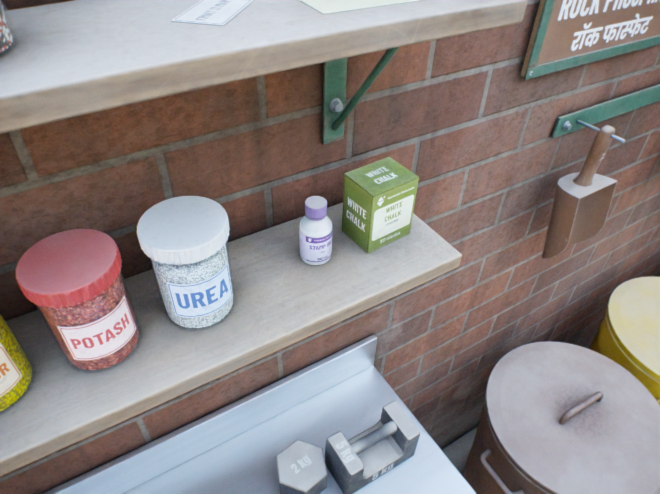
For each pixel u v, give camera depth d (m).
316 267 0.600
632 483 1.019
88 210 0.513
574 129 0.916
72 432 0.438
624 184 1.214
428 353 1.170
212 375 0.497
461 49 0.660
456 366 1.315
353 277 0.588
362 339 0.967
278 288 0.572
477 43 0.669
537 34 0.696
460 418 1.603
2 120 0.267
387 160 0.619
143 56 0.303
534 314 1.404
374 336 0.965
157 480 0.834
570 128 0.889
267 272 0.591
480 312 1.193
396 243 0.636
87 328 0.438
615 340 1.347
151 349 0.504
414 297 0.979
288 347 0.850
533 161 0.921
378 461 0.835
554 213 0.962
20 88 0.266
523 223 1.044
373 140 0.672
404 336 1.054
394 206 0.597
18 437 0.428
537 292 1.317
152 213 0.482
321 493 0.826
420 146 0.729
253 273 0.589
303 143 0.612
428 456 0.878
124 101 0.297
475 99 0.733
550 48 0.734
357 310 0.569
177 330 0.523
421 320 1.053
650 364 1.255
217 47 0.316
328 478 0.845
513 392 1.179
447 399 1.429
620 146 1.081
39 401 0.455
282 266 0.599
